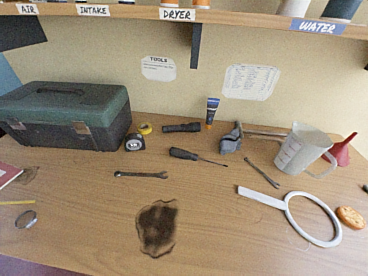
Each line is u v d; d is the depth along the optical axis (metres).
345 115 0.626
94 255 0.307
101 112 0.415
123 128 0.565
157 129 0.639
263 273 0.300
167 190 0.429
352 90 0.554
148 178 0.456
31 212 0.361
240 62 0.541
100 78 0.648
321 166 0.530
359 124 0.645
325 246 0.334
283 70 0.539
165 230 0.351
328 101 0.595
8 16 0.425
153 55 0.560
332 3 0.311
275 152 0.572
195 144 0.581
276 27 0.262
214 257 0.317
